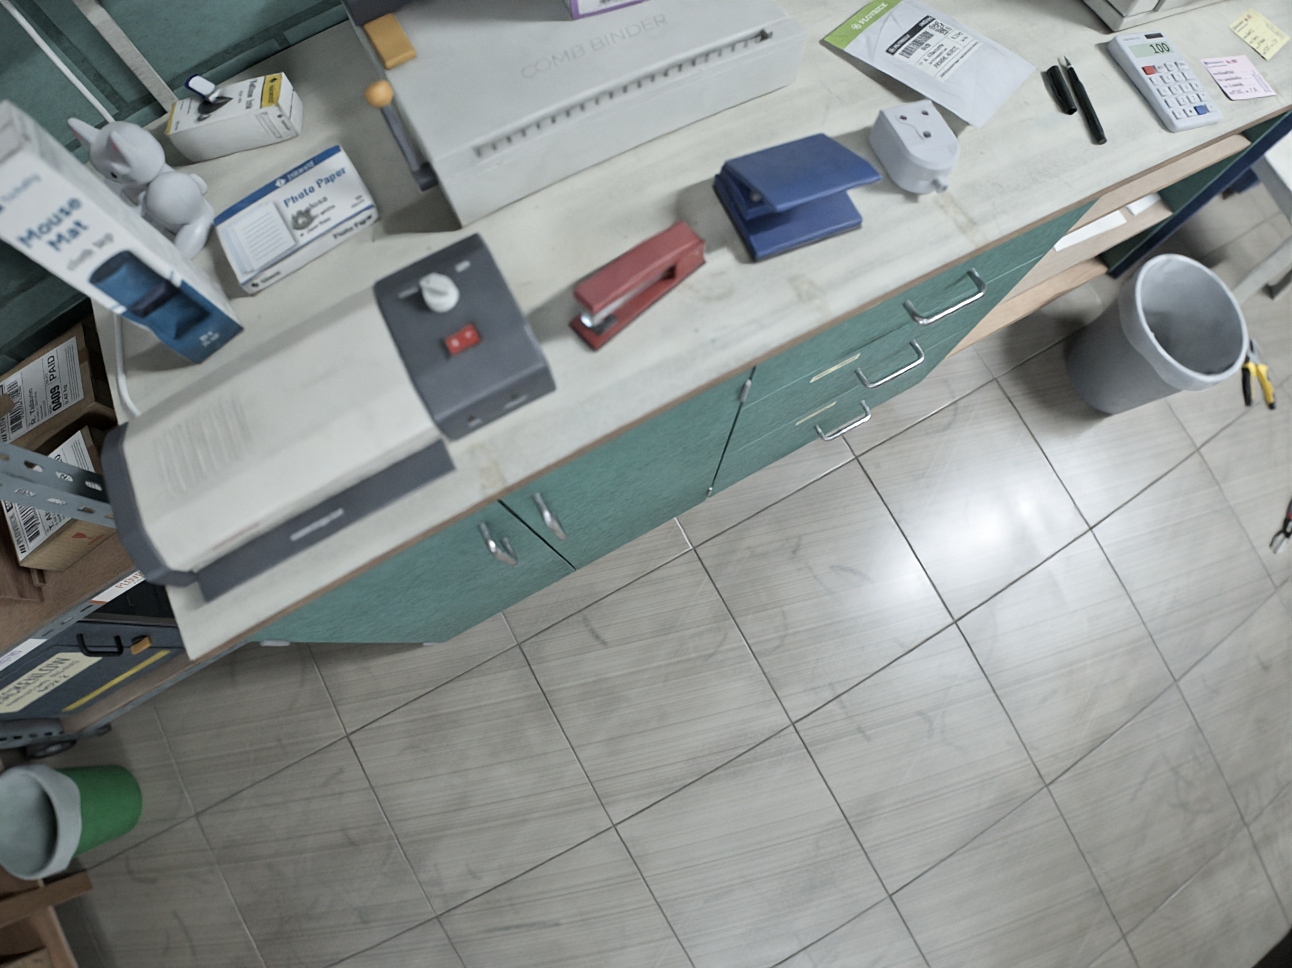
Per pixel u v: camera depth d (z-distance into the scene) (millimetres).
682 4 560
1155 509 1332
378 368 472
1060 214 614
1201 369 1190
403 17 557
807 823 1191
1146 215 1135
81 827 969
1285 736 1219
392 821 1181
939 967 1127
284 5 598
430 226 581
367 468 488
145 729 1205
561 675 1248
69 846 939
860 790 1204
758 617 1276
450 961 1124
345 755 1206
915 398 1379
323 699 1230
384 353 475
